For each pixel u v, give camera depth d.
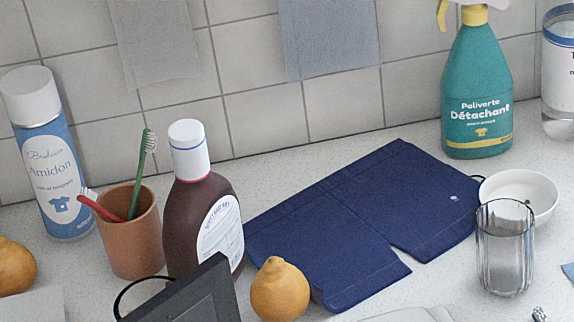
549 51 1.476
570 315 1.311
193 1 1.456
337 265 1.413
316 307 1.370
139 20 1.426
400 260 1.408
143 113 1.543
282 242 1.458
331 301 1.367
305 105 1.578
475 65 1.461
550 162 1.521
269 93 1.557
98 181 1.598
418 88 1.592
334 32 1.516
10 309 1.354
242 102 1.558
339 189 1.525
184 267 1.335
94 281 1.454
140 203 1.457
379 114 1.608
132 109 1.537
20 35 1.446
